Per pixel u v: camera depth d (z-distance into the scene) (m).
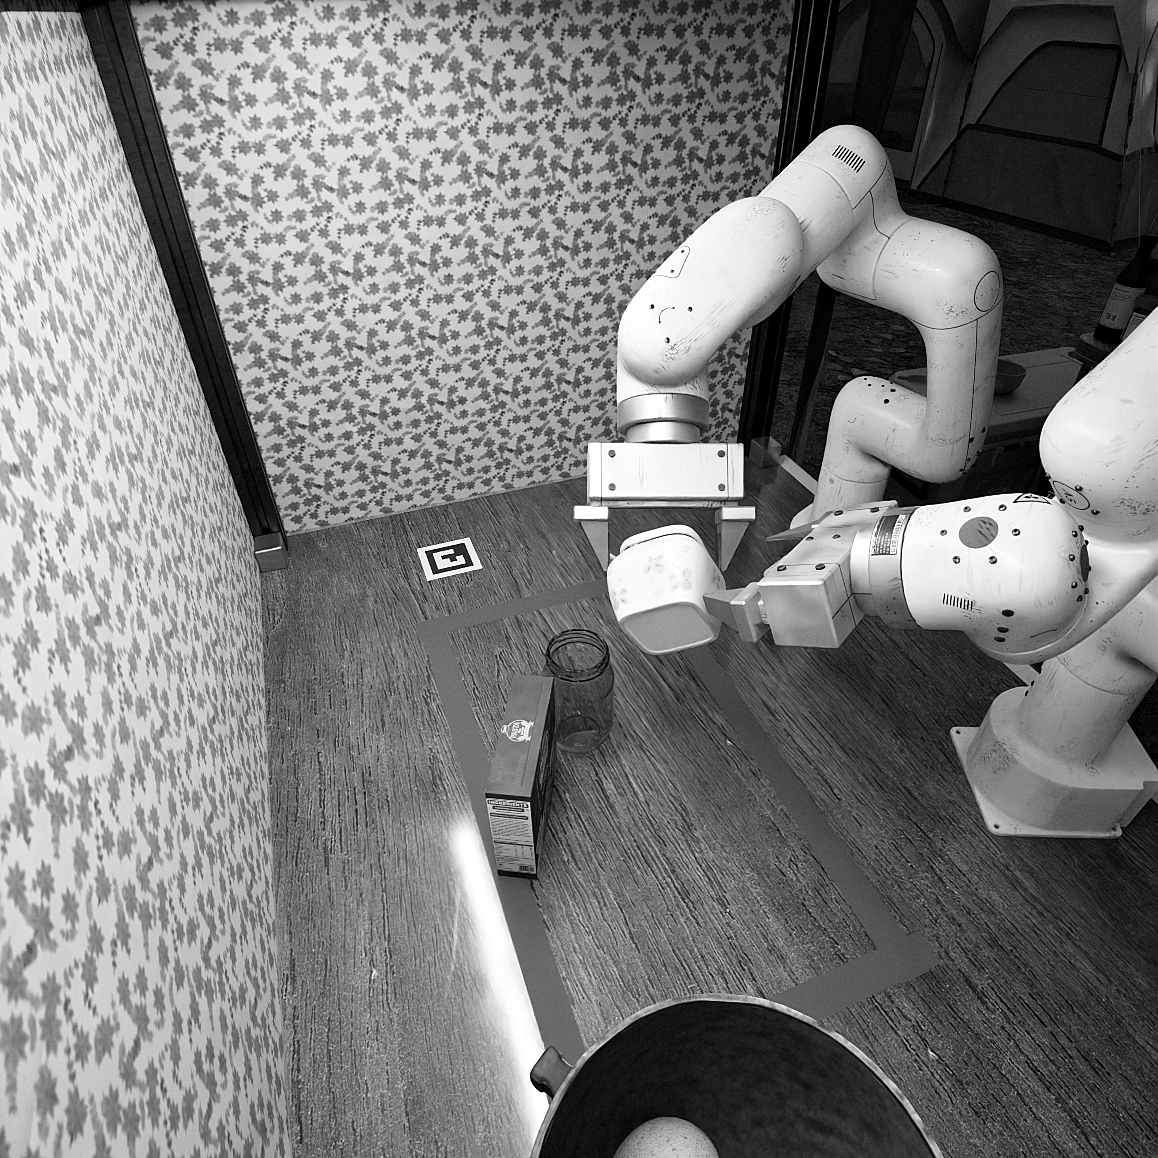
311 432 0.984
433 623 0.914
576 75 0.836
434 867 0.658
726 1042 0.421
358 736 0.776
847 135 0.577
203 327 0.831
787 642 0.468
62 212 0.474
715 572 0.576
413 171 0.838
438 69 0.785
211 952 0.438
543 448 1.128
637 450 0.587
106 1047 0.285
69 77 0.553
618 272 1.000
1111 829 0.677
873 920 0.615
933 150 6.468
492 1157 0.487
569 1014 0.560
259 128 0.761
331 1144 0.492
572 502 1.127
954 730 0.768
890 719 0.788
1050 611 0.382
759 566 0.999
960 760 0.742
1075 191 5.460
